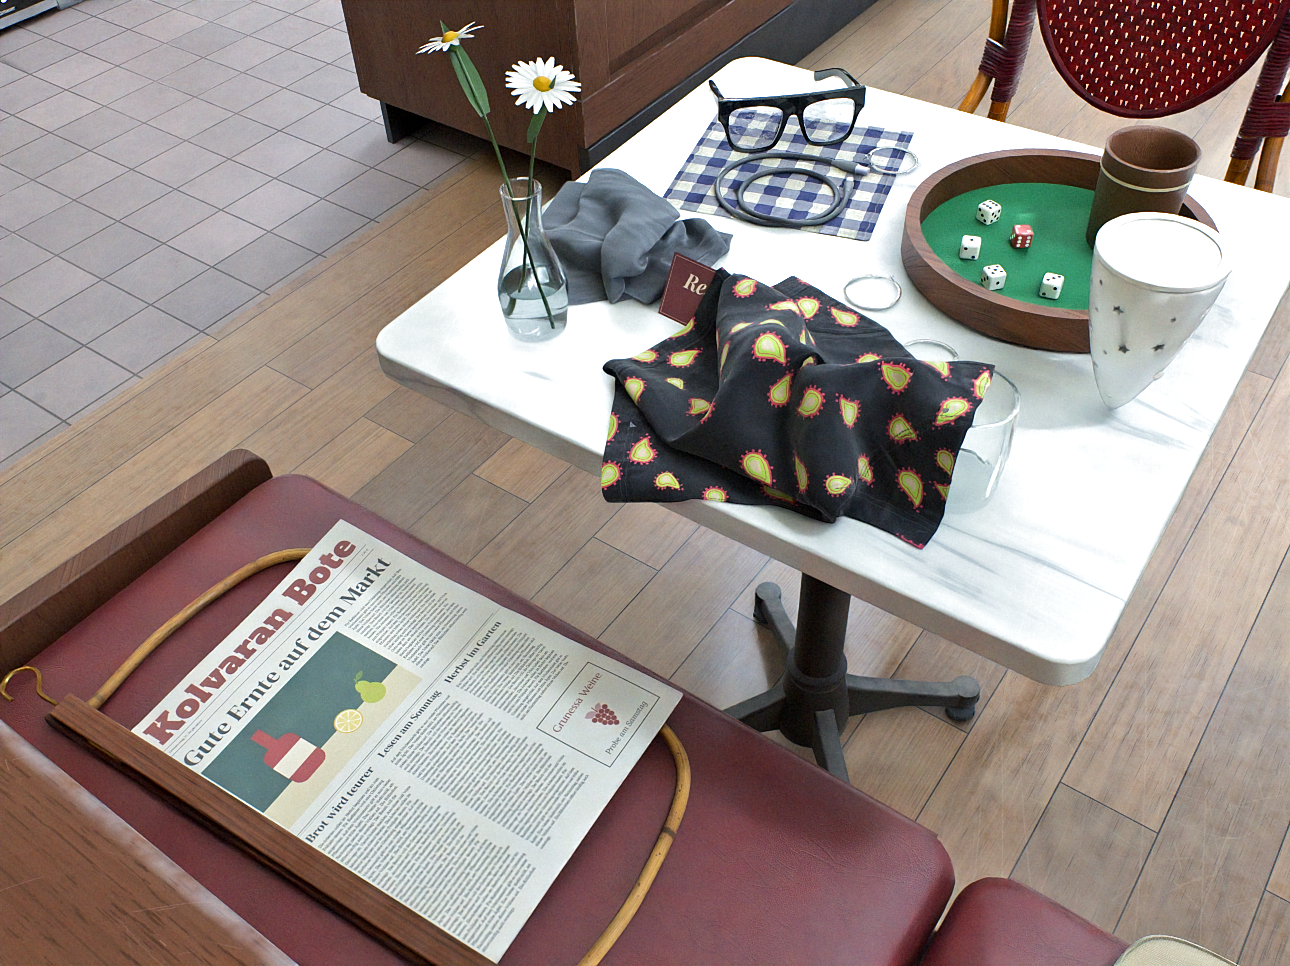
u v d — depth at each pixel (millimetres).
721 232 1083
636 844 967
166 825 994
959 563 800
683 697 1076
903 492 822
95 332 2229
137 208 2529
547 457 1954
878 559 805
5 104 2874
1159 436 881
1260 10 1420
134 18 3197
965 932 916
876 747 1551
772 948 904
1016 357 949
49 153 2703
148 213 2514
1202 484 1866
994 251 1040
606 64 2276
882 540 817
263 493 1272
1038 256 1033
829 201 1116
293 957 914
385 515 1873
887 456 819
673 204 1120
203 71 2968
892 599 795
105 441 2015
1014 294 996
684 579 1762
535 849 946
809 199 1119
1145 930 1372
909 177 1142
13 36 3139
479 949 894
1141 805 1482
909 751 1546
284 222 2475
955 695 1539
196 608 1144
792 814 983
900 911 929
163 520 1222
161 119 2801
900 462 811
